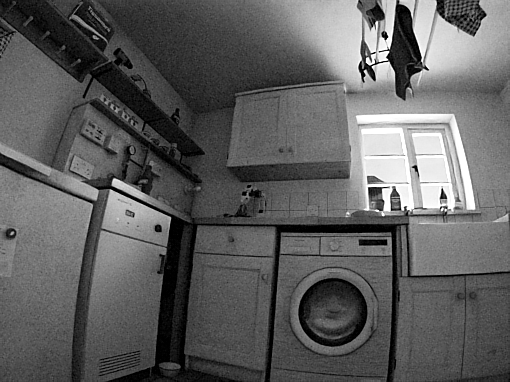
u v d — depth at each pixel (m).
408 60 1.040
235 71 2.061
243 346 1.241
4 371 0.465
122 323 0.973
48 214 0.691
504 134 1.599
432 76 1.766
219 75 2.118
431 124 1.984
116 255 0.979
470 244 1.006
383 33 1.483
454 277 1.011
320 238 1.379
